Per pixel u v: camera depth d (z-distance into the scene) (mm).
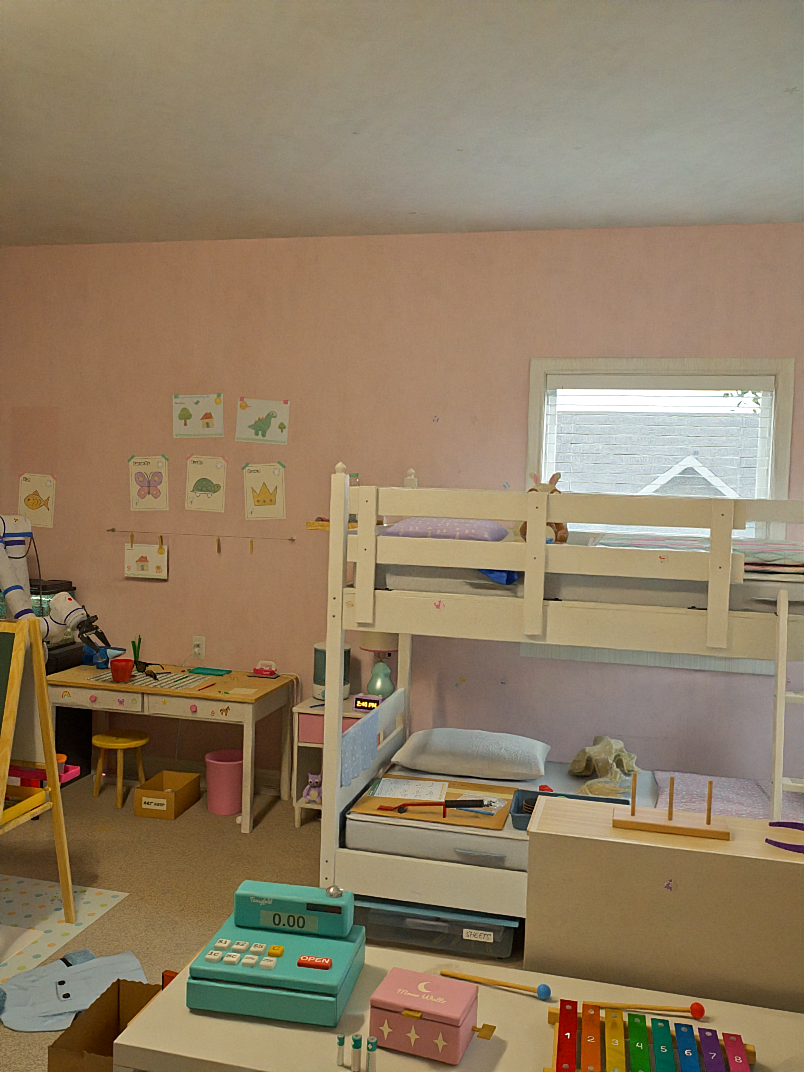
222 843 4181
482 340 4497
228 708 4302
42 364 5065
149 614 4978
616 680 4416
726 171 3521
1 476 5156
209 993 1478
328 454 4704
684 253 4262
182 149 3476
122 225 4574
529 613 3047
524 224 4325
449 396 4546
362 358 4641
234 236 4714
